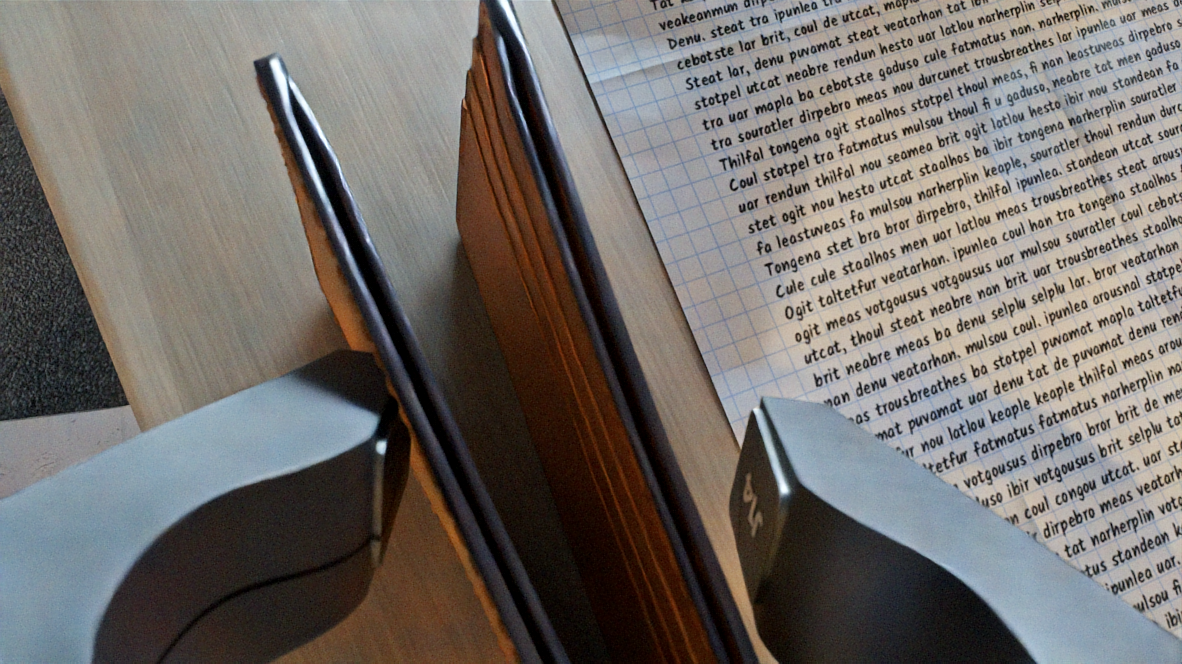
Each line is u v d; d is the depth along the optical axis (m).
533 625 0.093
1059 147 0.207
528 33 0.194
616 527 0.119
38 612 0.062
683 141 0.193
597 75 0.193
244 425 0.088
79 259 0.169
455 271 0.179
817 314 0.188
